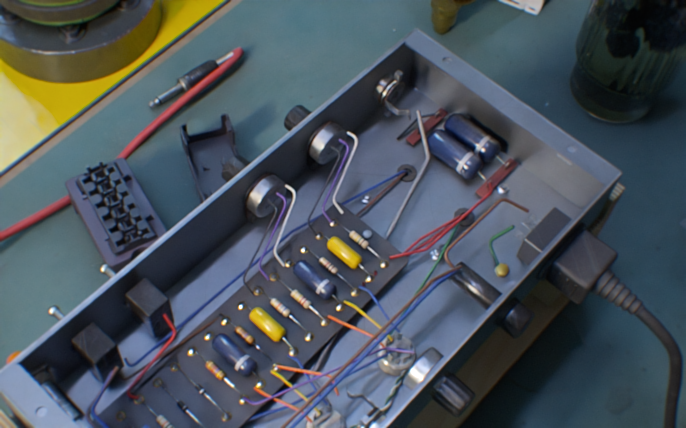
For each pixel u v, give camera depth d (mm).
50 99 914
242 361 472
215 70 723
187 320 486
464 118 565
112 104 718
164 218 668
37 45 890
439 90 578
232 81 735
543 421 603
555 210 512
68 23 887
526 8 788
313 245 520
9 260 645
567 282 496
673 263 669
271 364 483
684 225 686
